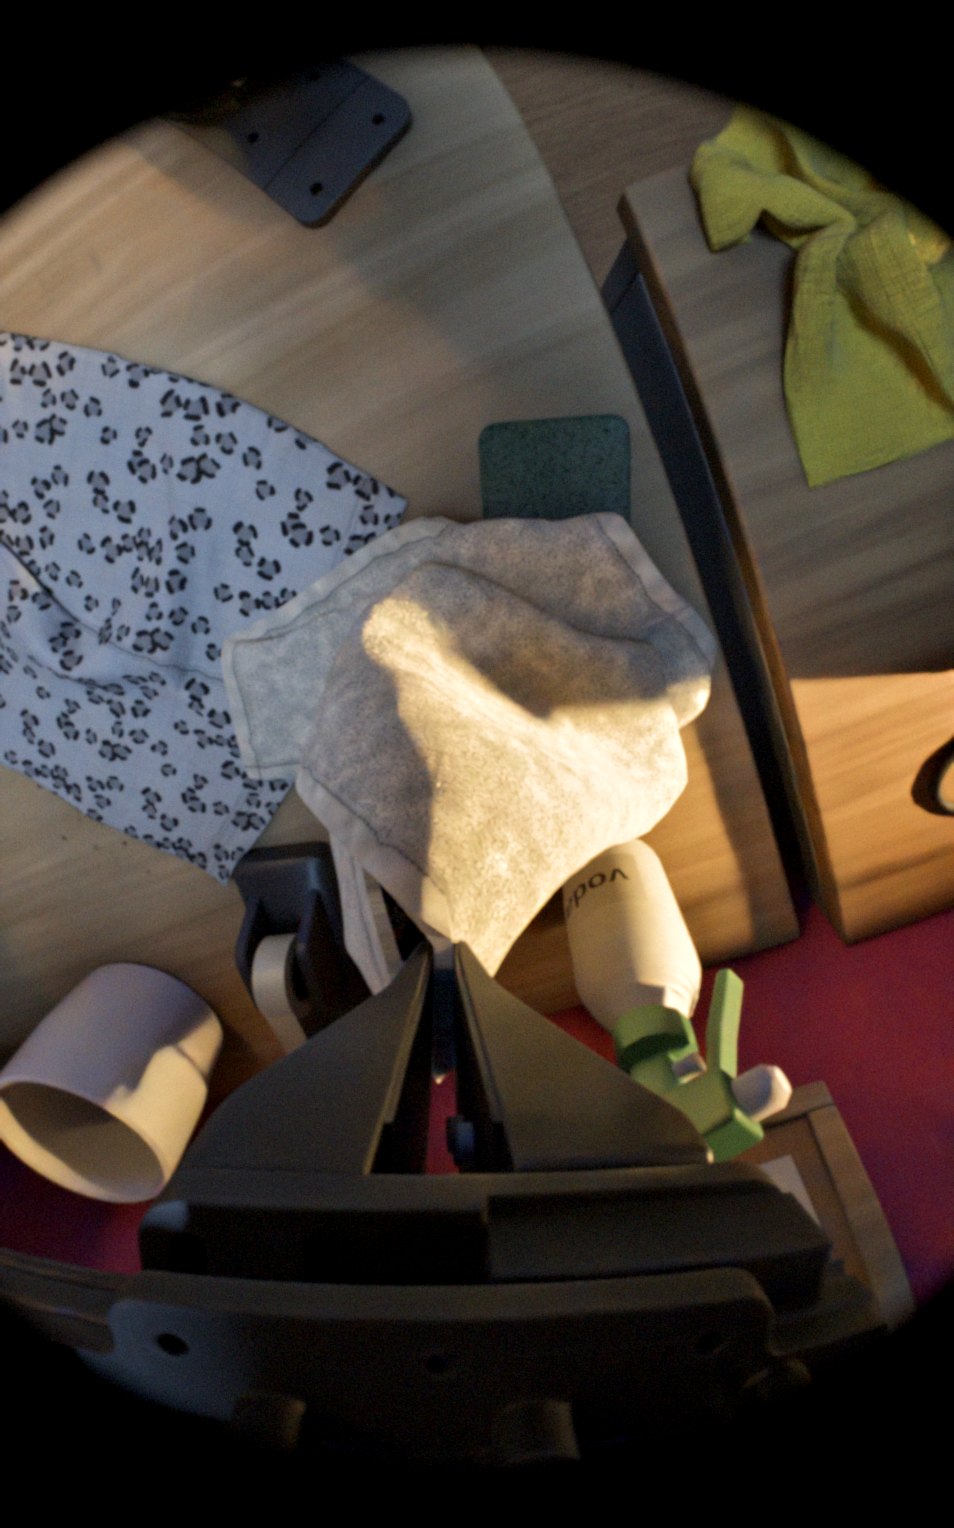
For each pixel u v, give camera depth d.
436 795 0.162
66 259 0.257
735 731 0.335
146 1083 0.363
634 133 0.843
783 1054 0.329
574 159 0.870
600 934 0.293
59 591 0.323
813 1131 0.272
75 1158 0.400
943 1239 0.212
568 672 0.277
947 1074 0.274
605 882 0.322
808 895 0.421
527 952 0.407
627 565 0.255
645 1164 0.057
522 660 0.275
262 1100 0.067
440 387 0.276
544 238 0.248
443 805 0.159
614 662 0.272
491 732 0.209
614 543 0.251
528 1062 0.078
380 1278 0.052
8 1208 0.469
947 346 0.208
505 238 0.249
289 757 0.348
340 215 0.248
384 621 0.249
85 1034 0.367
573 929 0.318
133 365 0.276
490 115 0.226
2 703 0.354
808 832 0.364
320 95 0.217
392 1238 0.050
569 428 0.252
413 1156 0.086
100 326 0.270
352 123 0.223
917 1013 0.310
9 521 0.309
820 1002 0.346
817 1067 0.313
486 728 0.210
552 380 0.272
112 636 0.314
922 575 0.275
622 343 0.333
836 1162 0.253
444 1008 0.121
